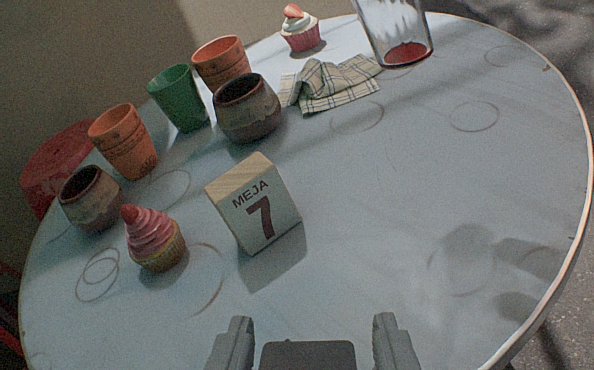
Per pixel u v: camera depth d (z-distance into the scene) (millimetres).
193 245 520
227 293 448
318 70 660
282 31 790
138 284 504
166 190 624
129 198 646
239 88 651
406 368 189
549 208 379
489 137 474
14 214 1676
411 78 611
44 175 1114
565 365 906
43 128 1484
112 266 545
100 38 1352
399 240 421
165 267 499
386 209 455
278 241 477
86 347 457
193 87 688
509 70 548
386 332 224
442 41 658
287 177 548
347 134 568
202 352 405
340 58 725
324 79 642
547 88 496
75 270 568
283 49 831
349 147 548
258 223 458
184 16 1370
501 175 430
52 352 468
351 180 505
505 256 364
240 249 488
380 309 375
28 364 466
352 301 391
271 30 1443
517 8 2184
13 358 1589
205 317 435
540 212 380
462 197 429
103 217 585
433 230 414
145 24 1361
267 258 464
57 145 1239
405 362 194
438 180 457
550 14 2034
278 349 154
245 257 476
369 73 646
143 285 500
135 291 497
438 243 402
